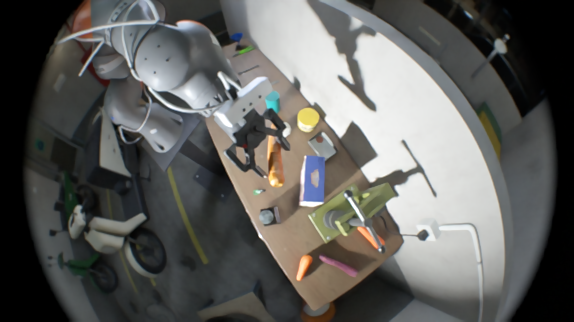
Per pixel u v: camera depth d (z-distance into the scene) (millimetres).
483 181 177
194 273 1193
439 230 355
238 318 716
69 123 842
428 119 277
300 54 591
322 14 345
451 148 246
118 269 1062
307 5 356
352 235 597
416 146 350
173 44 132
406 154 399
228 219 1366
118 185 969
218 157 1524
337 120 655
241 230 1341
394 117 376
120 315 706
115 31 87
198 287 1149
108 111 312
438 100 227
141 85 420
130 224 828
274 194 646
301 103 777
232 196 1428
